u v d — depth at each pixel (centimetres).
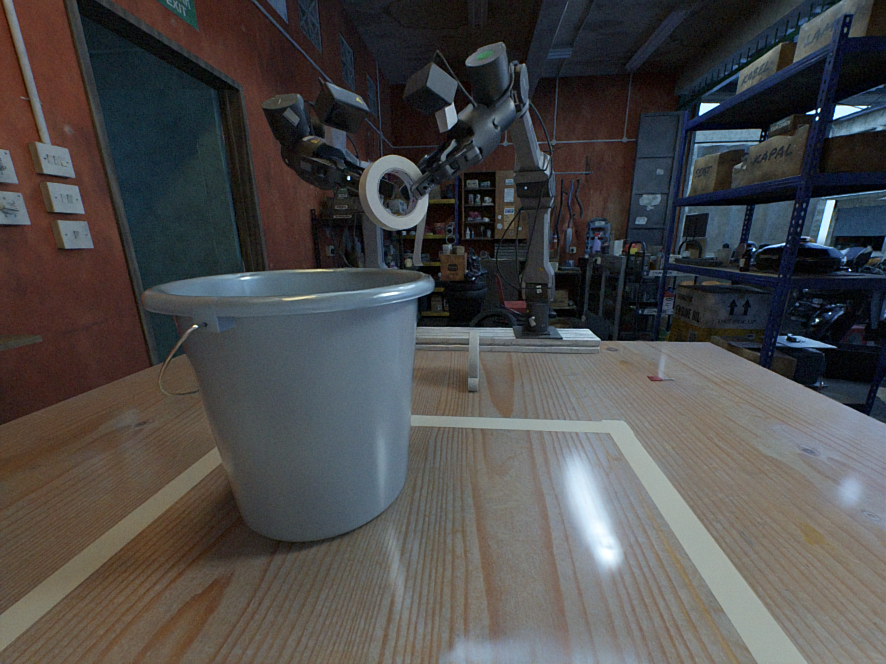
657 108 500.3
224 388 31.3
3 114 99.1
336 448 34.2
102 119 123.9
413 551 36.6
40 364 108.0
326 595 32.2
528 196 85.0
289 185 248.8
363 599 31.8
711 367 86.7
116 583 33.5
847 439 55.8
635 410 65.8
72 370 116.6
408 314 37.3
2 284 99.2
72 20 114.5
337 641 28.5
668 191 508.9
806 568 34.3
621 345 105.0
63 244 111.4
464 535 38.5
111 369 129.0
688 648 27.8
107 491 45.9
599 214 541.8
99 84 245.2
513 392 74.0
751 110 243.1
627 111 502.3
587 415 64.1
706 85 475.5
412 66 465.6
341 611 30.8
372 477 37.9
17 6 101.8
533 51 372.0
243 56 199.1
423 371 86.2
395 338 35.7
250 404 31.2
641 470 48.9
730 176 240.1
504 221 524.9
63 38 113.1
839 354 302.0
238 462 34.4
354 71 376.7
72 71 115.7
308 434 32.7
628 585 32.8
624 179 526.7
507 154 530.5
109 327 128.2
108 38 237.3
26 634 29.3
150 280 216.7
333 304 28.0
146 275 215.9
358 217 287.7
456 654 27.5
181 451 54.5
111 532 39.4
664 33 387.3
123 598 32.1
